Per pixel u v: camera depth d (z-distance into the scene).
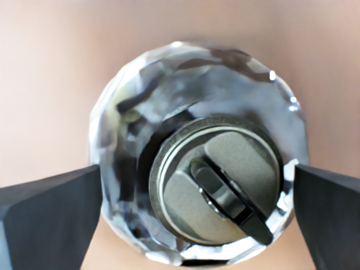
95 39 0.228
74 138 0.237
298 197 0.179
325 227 0.156
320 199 0.159
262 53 0.242
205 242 0.184
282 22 0.239
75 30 0.226
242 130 0.176
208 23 0.234
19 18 0.221
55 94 0.231
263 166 0.180
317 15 0.241
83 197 0.167
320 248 0.160
